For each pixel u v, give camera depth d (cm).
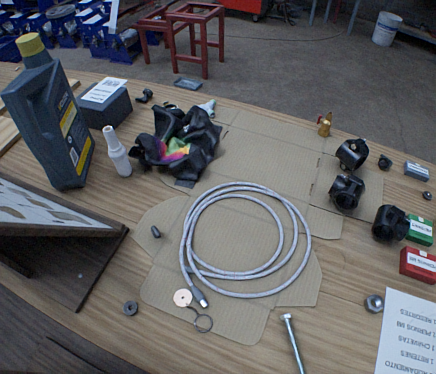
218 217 53.4
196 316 43.1
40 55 41.1
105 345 39.9
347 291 46.5
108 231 44.5
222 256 49.0
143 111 71.3
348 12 345.4
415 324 43.2
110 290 44.9
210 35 272.2
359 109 207.1
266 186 58.1
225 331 42.0
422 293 46.4
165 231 51.3
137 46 243.9
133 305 43.0
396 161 65.1
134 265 47.6
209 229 51.9
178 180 57.6
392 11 318.5
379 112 207.3
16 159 60.9
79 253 47.0
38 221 31.8
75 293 43.0
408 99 224.1
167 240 50.3
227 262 48.4
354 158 55.9
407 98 224.9
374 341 41.8
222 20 202.7
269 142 65.6
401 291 46.6
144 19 199.2
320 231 52.6
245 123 69.2
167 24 186.2
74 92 76.9
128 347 40.1
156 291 45.0
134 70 227.1
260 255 49.4
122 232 49.0
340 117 199.1
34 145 41.7
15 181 53.0
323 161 63.0
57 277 44.2
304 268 48.3
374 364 39.7
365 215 55.1
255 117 70.7
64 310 42.4
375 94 222.7
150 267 47.5
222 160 61.7
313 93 215.1
